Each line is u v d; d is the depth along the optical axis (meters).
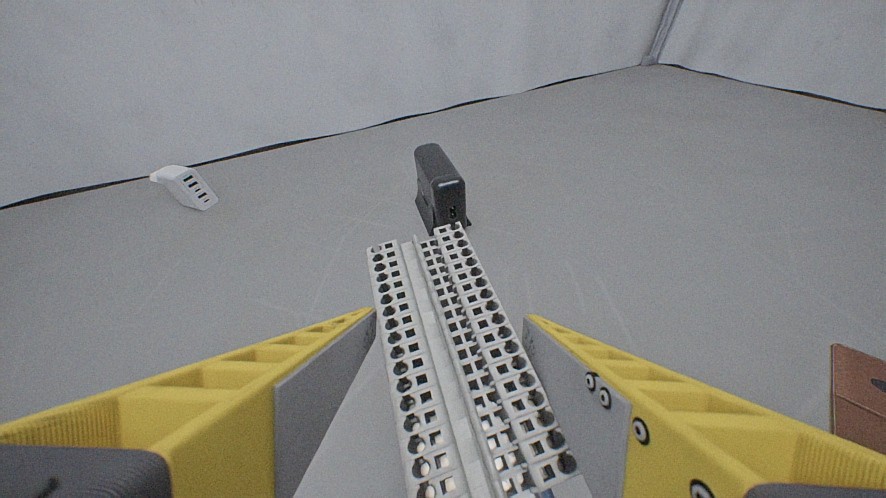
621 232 0.310
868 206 0.309
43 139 0.428
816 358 0.206
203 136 0.494
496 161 0.438
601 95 0.596
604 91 0.611
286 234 0.352
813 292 0.243
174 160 0.498
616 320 0.238
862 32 0.456
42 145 0.432
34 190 0.466
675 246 0.290
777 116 0.468
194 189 0.387
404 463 0.075
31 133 0.420
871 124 0.427
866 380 0.192
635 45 0.683
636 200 0.346
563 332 0.087
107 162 0.468
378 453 0.185
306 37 0.454
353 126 0.563
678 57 0.692
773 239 0.287
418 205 0.365
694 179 0.367
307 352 0.059
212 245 0.348
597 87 0.631
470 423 0.082
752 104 0.507
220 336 0.257
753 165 0.378
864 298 0.235
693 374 0.204
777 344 0.215
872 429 0.175
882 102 0.454
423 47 0.525
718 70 0.625
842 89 0.486
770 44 0.536
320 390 0.063
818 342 0.214
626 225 0.317
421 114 0.632
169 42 0.413
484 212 0.353
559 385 0.073
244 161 0.506
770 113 0.478
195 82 0.450
